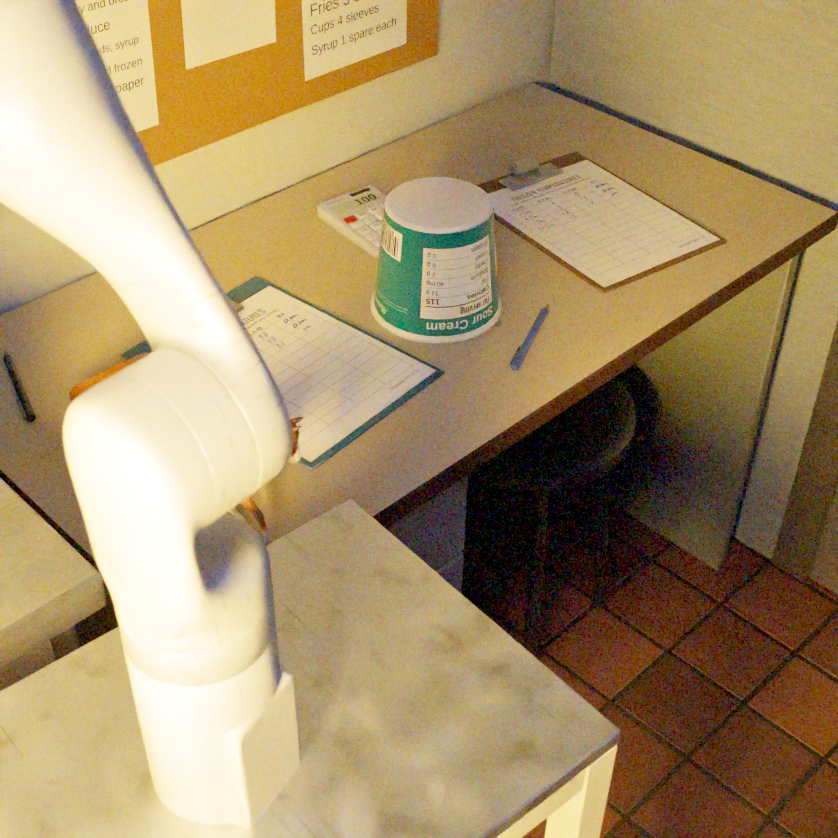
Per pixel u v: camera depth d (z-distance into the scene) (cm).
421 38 188.6
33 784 82.0
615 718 201.4
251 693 73.5
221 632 68.7
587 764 85.0
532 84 211.1
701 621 217.8
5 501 108.6
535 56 212.6
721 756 195.7
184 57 159.2
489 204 149.3
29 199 59.9
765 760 195.2
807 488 214.0
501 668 90.1
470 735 85.5
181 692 71.2
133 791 81.7
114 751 84.2
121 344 152.2
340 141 188.8
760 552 229.9
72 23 58.7
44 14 57.2
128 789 81.9
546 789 82.4
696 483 220.5
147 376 62.2
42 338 153.0
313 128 183.5
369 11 178.2
